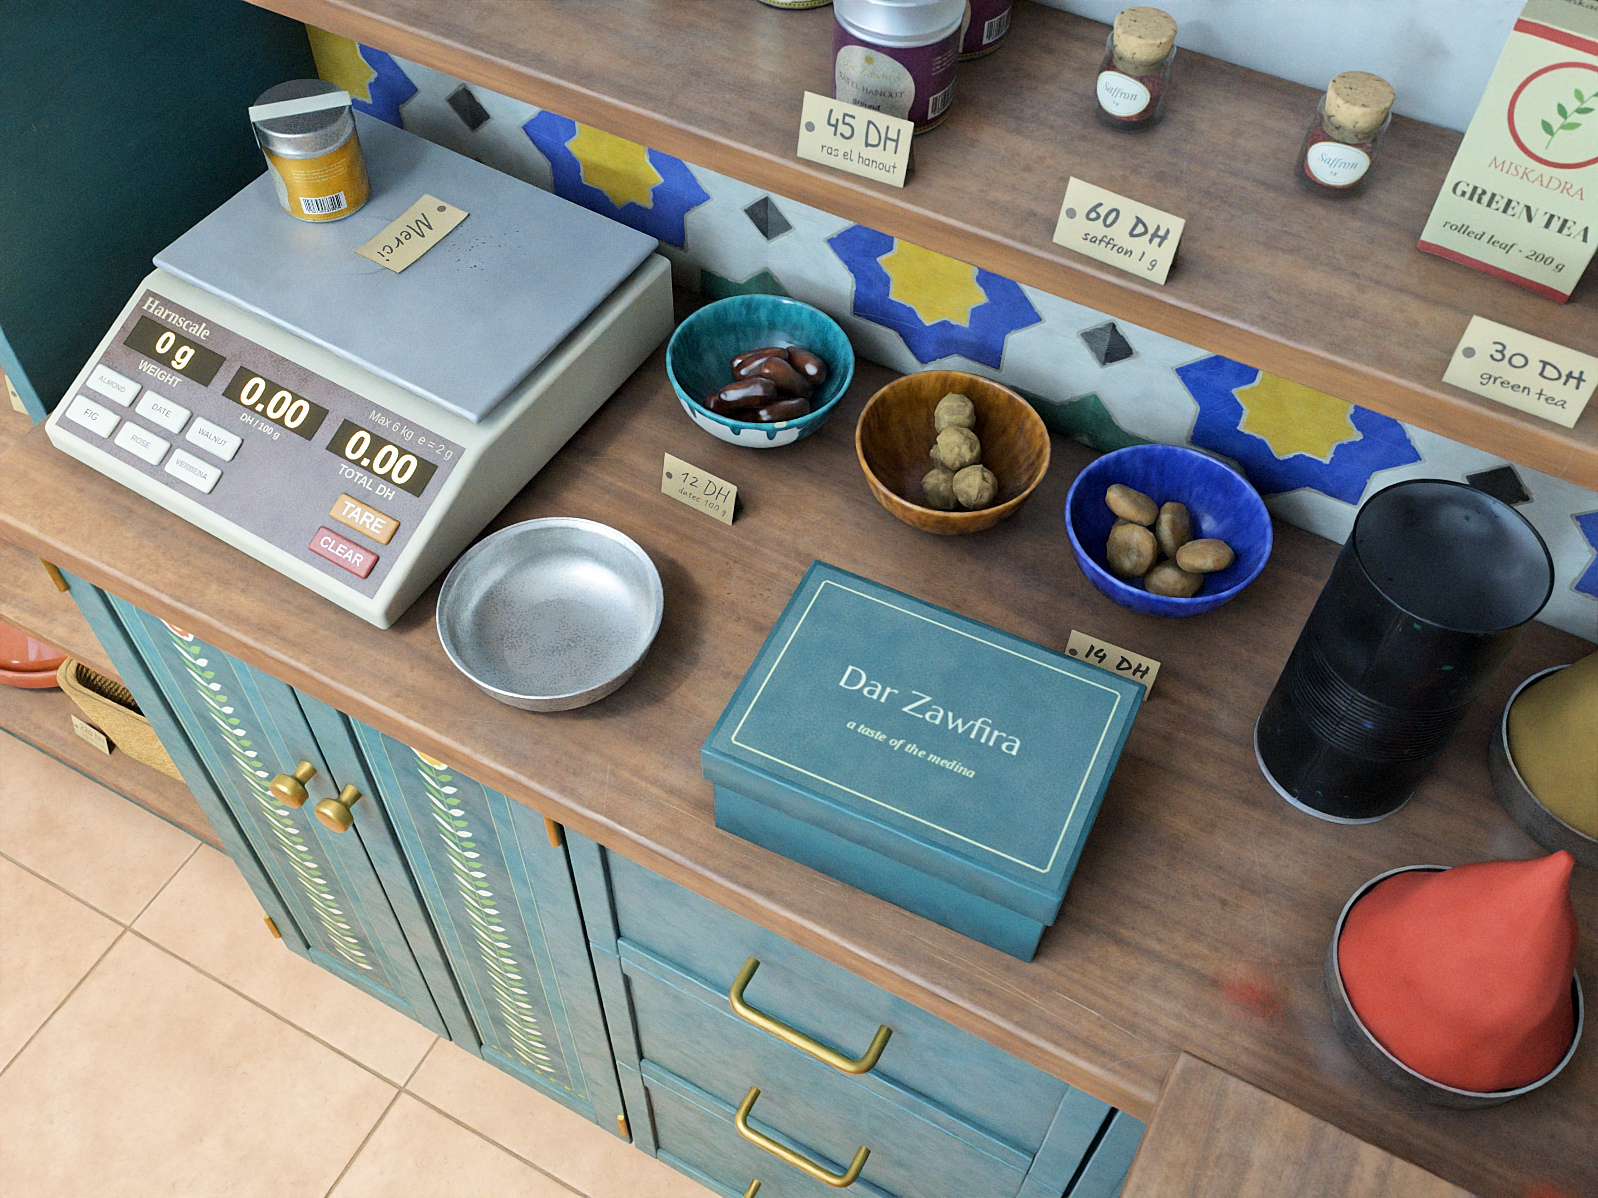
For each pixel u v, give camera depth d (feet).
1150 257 2.343
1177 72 2.690
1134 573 3.244
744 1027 3.739
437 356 3.255
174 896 6.033
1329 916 2.869
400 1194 5.374
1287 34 2.638
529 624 3.220
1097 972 2.793
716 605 3.275
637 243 3.486
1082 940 2.830
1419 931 2.543
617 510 3.428
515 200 3.568
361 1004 5.785
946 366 3.623
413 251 3.446
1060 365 3.442
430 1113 5.545
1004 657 2.840
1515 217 2.292
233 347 3.359
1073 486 3.245
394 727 3.130
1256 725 3.112
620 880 3.474
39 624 5.006
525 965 4.336
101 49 3.327
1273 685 3.180
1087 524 3.319
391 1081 5.617
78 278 3.524
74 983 5.811
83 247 3.501
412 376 3.218
